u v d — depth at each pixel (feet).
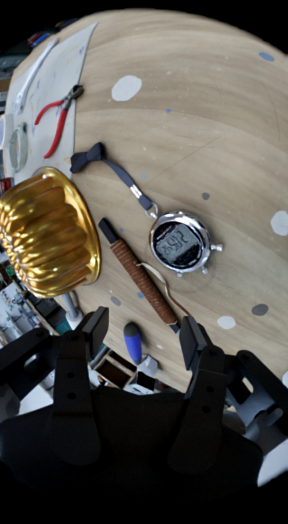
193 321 0.323
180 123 0.294
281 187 0.245
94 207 0.627
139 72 0.221
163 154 0.372
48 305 7.499
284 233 0.294
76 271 0.756
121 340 1.312
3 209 0.484
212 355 0.204
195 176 0.363
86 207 0.638
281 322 0.402
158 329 0.858
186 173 0.372
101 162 0.487
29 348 0.169
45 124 0.493
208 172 0.338
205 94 0.208
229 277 0.460
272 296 0.391
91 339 0.253
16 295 6.575
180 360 0.946
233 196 0.336
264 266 0.371
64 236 0.616
